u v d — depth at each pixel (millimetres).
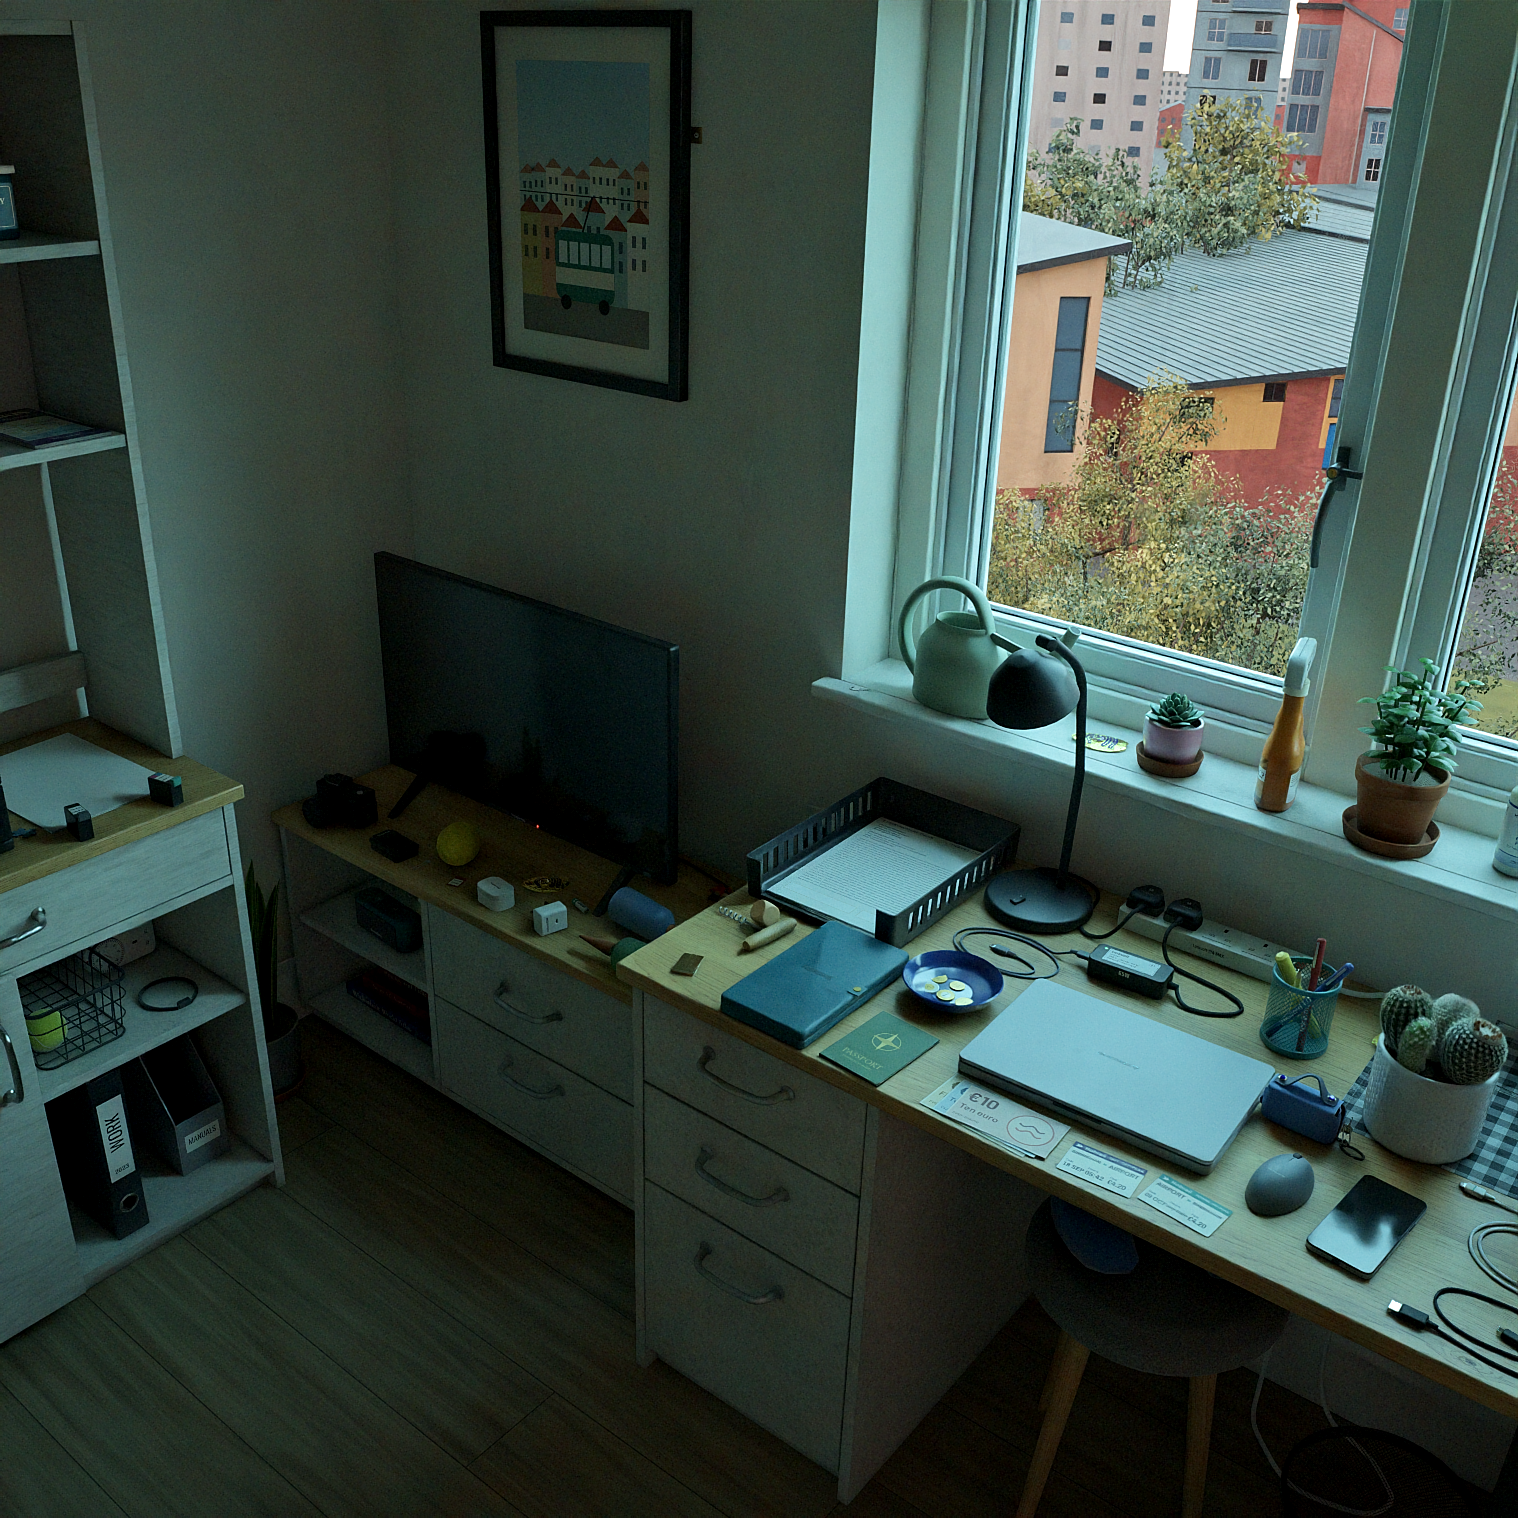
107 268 2055
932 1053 1818
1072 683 1943
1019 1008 1872
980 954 2022
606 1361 2304
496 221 2547
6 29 1862
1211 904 2122
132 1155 2395
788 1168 1925
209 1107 2570
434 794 2943
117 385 2124
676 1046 1989
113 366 2115
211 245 2473
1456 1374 1381
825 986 1897
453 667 2711
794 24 2093
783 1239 1977
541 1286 2443
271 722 2851
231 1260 2472
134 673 2361
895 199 2162
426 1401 2223
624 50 2276
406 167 2678
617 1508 2066
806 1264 1964
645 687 2411
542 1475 2111
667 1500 2080
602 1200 2632
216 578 2666
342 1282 2436
